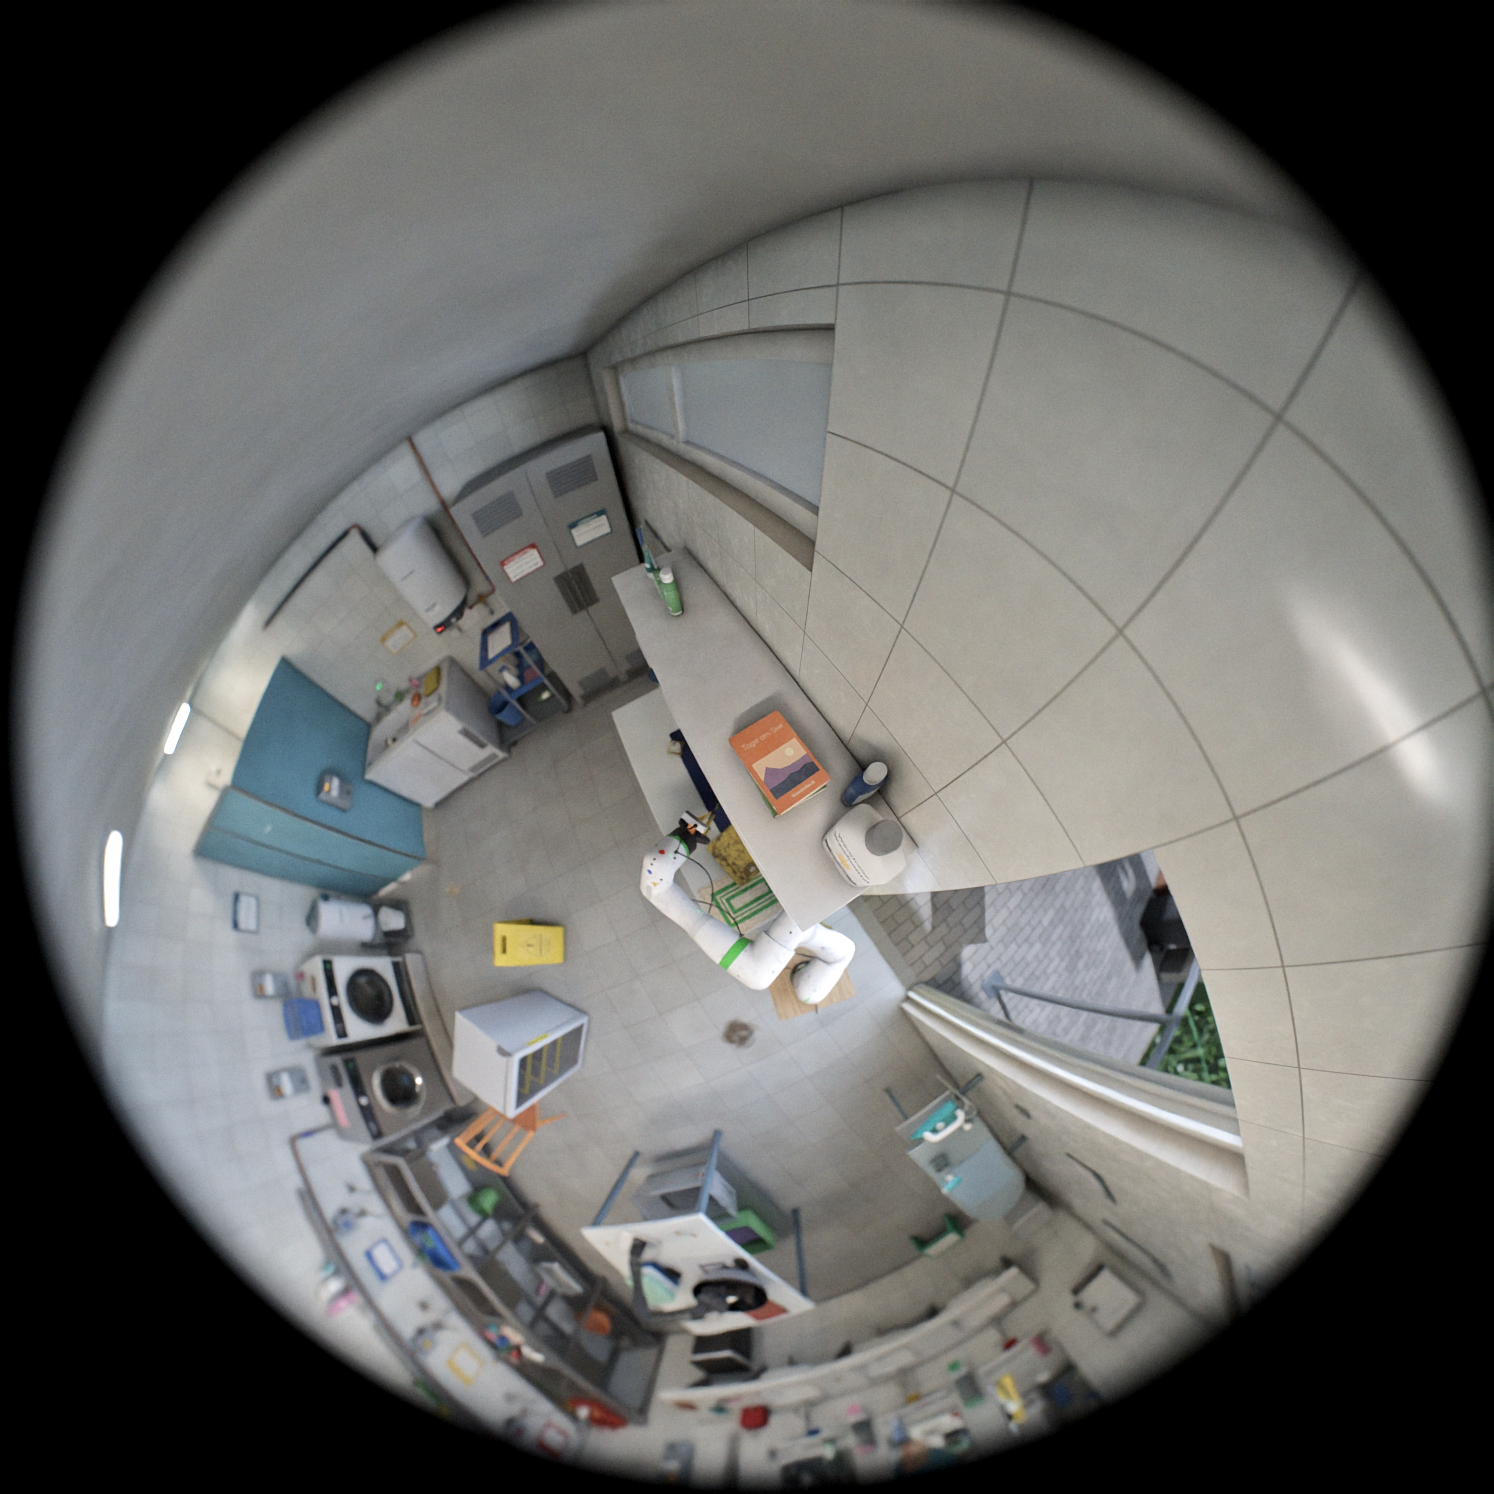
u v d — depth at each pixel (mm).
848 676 603
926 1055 1378
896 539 341
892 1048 1442
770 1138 1103
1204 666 93
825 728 771
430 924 1650
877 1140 1034
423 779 1883
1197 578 79
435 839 2040
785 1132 1131
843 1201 714
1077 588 179
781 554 592
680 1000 1658
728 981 1737
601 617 2117
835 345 212
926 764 502
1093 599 169
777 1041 1523
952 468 223
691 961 1797
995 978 1594
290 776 652
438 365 203
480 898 1856
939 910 1910
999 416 150
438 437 818
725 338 383
